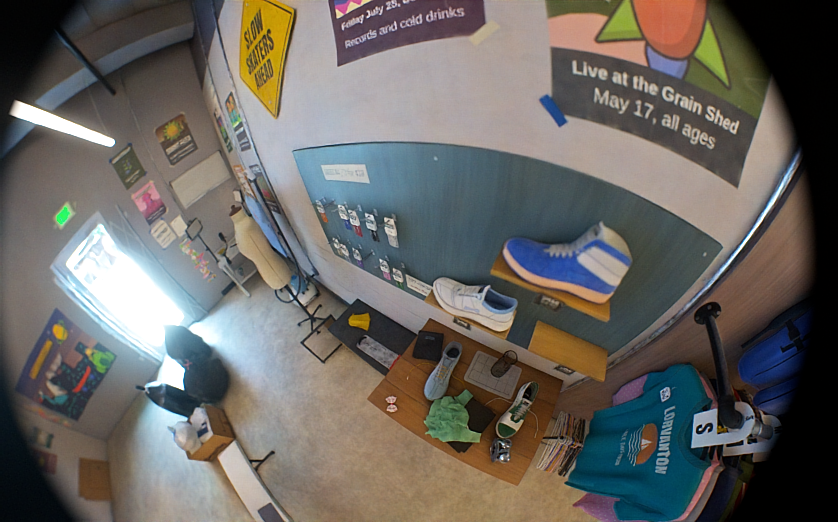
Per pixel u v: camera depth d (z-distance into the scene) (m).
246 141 1.248
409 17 0.251
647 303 0.283
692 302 0.163
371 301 1.645
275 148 1.020
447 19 0.225
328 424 1.363
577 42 0.131
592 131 0.230
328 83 0.509
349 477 1.013
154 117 0.910
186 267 2.026
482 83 0.307
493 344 0.939
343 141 0.672
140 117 0.741
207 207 2.091
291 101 0.662
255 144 1.173
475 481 0.890
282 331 2.118
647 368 0.332
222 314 2.403
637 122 0.148
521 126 0.325
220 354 1.900
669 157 0.129
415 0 0.209
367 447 1.209
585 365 0.447
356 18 0.291
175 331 1.437
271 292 2.606
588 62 0.145
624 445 0.240
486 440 0.640
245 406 1.438
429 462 1.074
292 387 1.625
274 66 0.531
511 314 0.567
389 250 0.930
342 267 1.552
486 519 0.622
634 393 0.361
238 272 2.570
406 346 1.417
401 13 0.248
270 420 1.359
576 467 0.380
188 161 1.599
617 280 0.270
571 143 0.277
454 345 0.952
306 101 0.620
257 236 1.186
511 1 0.136
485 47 0.242
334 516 0.734
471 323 0.665
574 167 0.303
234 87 0.814
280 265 1.434
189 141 1.489
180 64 0.797
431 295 0.772
